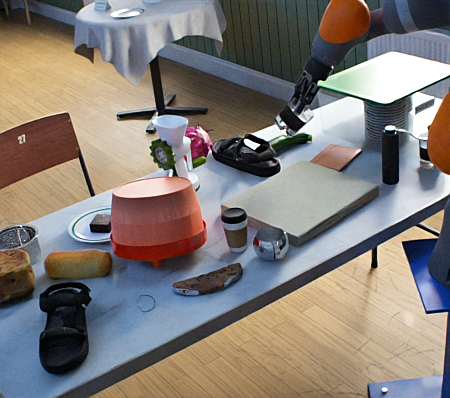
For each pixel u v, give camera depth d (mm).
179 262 1915
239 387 2544
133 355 1606
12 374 1583
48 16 7763
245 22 4888
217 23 4395
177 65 5732
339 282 3023
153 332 1671
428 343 2625
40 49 6649
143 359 1613
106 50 4208
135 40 4182
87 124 4857
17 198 4017
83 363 1597
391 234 1973
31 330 1720
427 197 2066
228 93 5065
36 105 5311
